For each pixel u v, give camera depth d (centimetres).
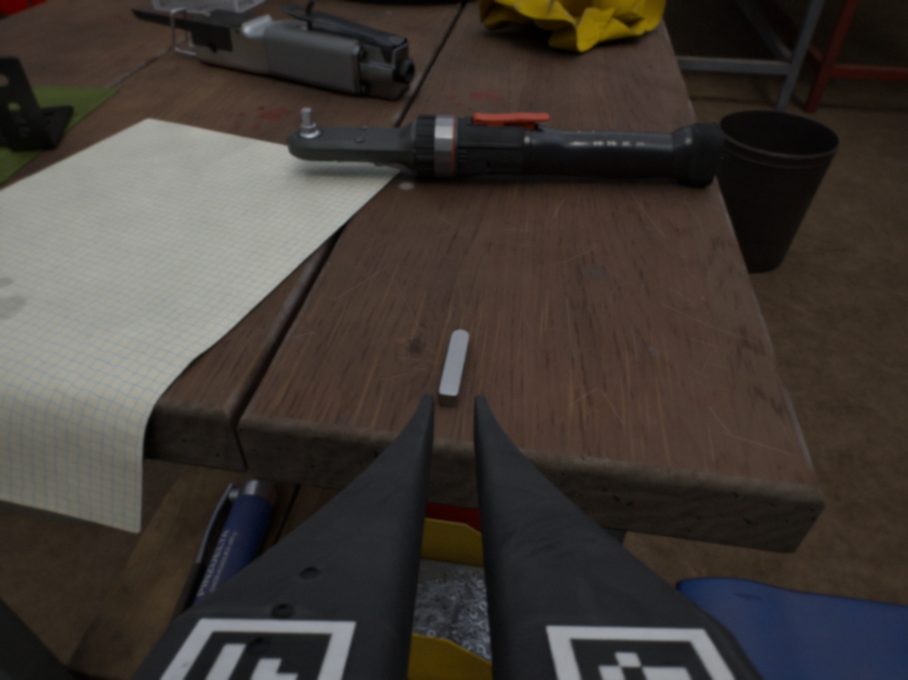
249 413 25.0
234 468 27.2
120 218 36.1
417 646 72.2
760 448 23.7
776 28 361.3
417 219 36.2
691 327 29.0
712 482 22.7
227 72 54.8
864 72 253.8
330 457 25.2
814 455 130.5
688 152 37.4
